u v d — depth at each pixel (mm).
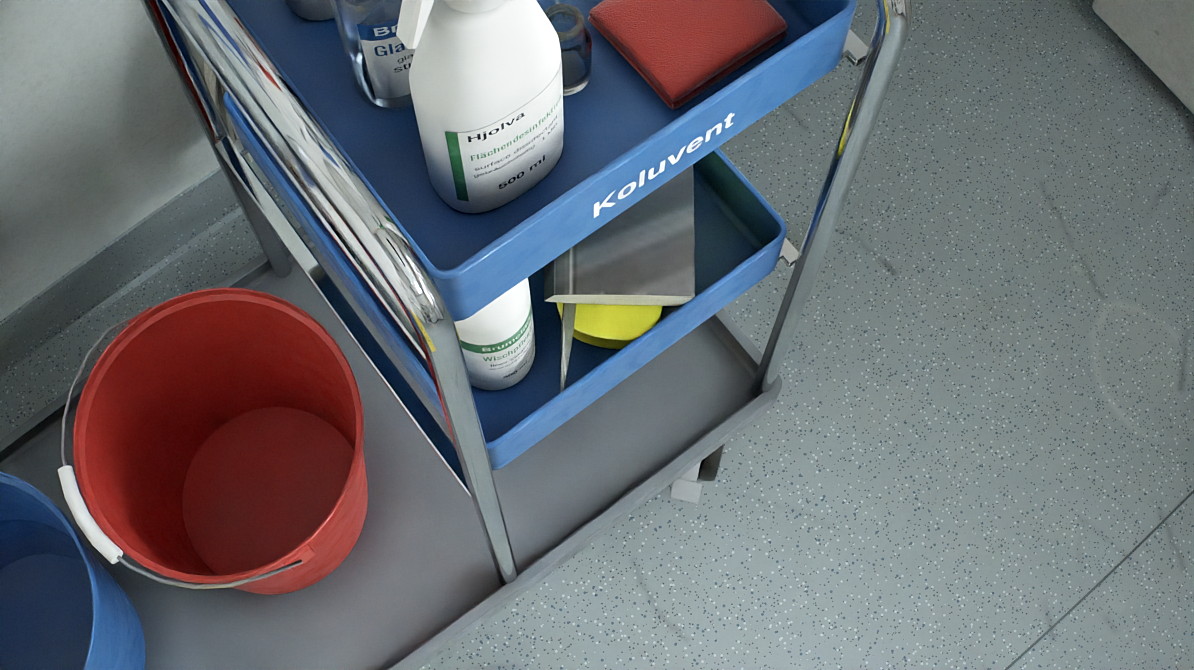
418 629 1374
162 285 1665
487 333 997
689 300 1076
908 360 1647
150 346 1256
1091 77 1807
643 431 1457
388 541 1407
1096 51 1824
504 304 984
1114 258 1704
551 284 1059
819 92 1783
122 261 1622
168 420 1353
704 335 1498
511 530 1414
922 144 1758
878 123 1768
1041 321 1669
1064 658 1513
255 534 1402
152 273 1670
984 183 1739
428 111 711
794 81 830
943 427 1616
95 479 1194
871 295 1678
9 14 1155
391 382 1129
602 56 857
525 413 1115
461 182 773
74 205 1466
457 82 685
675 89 826
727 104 788
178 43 1063
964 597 1540
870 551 1559
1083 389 1637
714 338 1497
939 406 1626
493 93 700
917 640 1521
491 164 761
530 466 1440
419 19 635
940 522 1573
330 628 1371
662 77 829
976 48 1817
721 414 1465
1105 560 1557
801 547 1560
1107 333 1665
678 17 844
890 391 1632
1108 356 1654
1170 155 1765
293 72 850
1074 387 1638
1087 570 1553
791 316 1245
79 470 1171
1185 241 1717
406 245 699
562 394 1054
